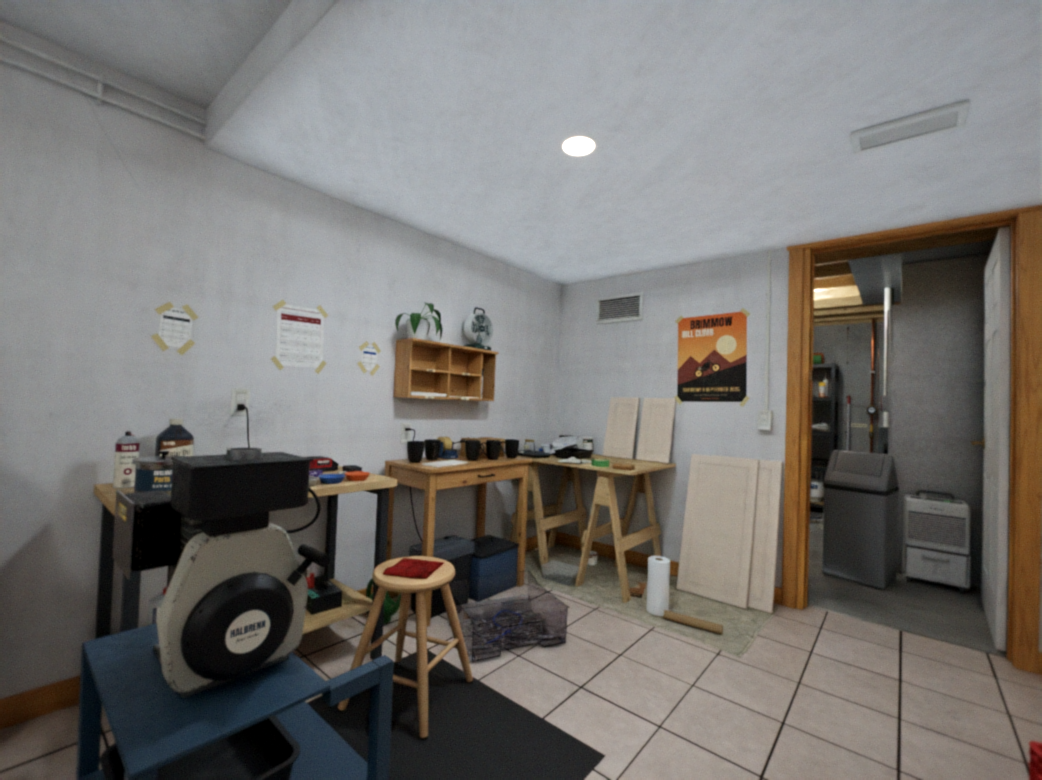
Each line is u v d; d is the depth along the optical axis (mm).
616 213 2285
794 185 1928
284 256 2048
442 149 1764
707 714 1616
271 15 1344
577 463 2746
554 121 1563
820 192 1978
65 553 1512
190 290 1778
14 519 1422
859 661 1999
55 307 1489
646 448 3068
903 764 1401
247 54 1504
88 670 834
